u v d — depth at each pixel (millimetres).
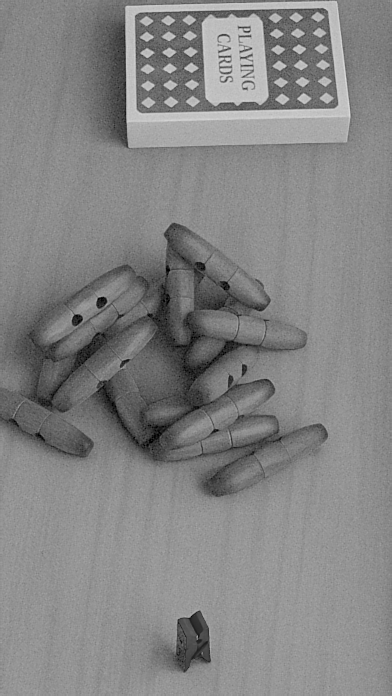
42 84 656
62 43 668
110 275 567
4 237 614
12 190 626
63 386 562
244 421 558
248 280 577
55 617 530
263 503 553
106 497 554
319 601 533
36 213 620
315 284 602
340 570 539
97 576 538
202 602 533
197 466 560
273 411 572
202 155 635
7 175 630
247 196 624
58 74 659
